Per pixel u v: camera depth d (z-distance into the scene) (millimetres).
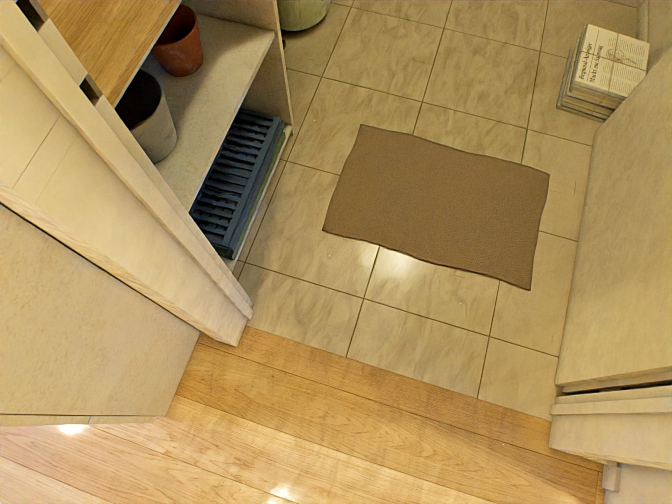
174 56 1015
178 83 1088
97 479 1186
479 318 1347
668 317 865
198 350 1315
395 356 1307
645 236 1043
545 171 1536
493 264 1399
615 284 1111
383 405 1257
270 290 1382
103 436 1227
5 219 539
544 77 1690
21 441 1220
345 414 1249
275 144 1434
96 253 571
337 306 1363
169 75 1098
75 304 721
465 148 1571
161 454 1210
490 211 1473
